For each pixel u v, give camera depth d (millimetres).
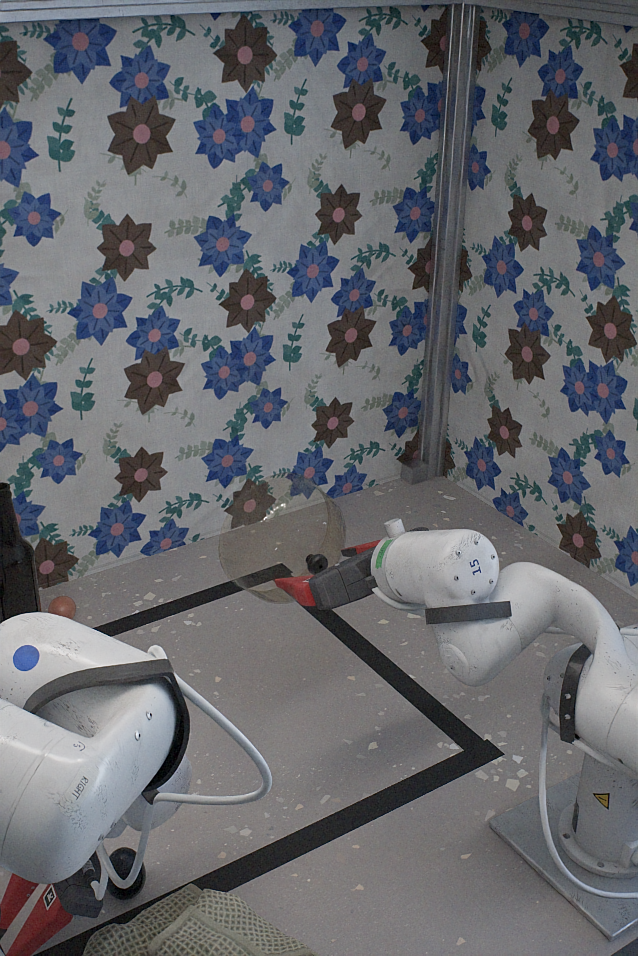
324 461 2023
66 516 1756
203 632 1692
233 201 1690
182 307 1717
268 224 1743
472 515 2028
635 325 1650
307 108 1695
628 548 1781
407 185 1867
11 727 614
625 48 1534
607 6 1504
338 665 1625
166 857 1292
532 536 1965
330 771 1427
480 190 1865
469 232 1917
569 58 1625
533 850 1298
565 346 1788
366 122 1767
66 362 1643
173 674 701
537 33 1665
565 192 1702
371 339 1965
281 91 1657
